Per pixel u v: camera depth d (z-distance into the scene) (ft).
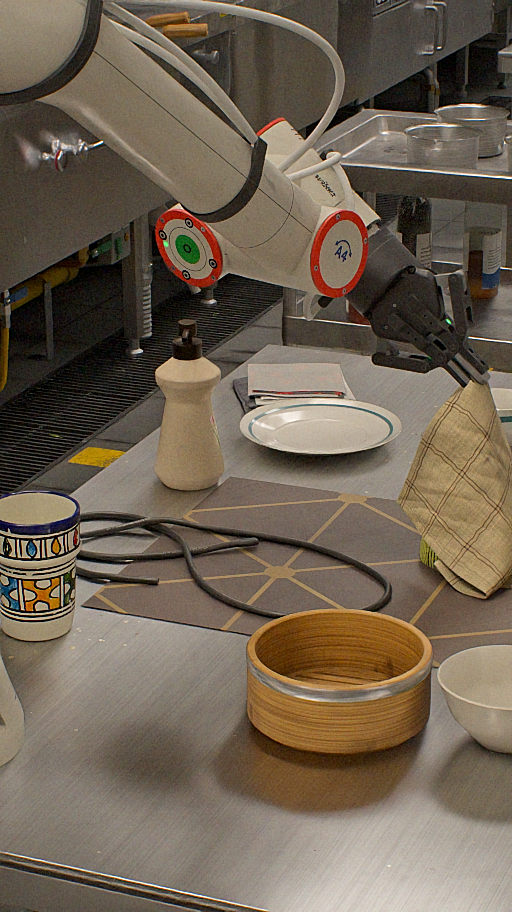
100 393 16.338
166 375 7.179
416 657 5.768
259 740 5.632
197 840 5.161
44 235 14.912
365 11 20.474
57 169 14.704
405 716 5.547
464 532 6.512
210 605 6.418
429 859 5.075
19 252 14.603
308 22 19.113
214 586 6.548
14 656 6.108
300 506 7.155
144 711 5.788
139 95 5.497
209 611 6.378
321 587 6.538
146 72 5.512
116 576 6.577
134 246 16.817
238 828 5.212
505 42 27.199
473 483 6.529
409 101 26.732
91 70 5.356
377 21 21.262
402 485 7.340
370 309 6.709
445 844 5.138
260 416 7.875
